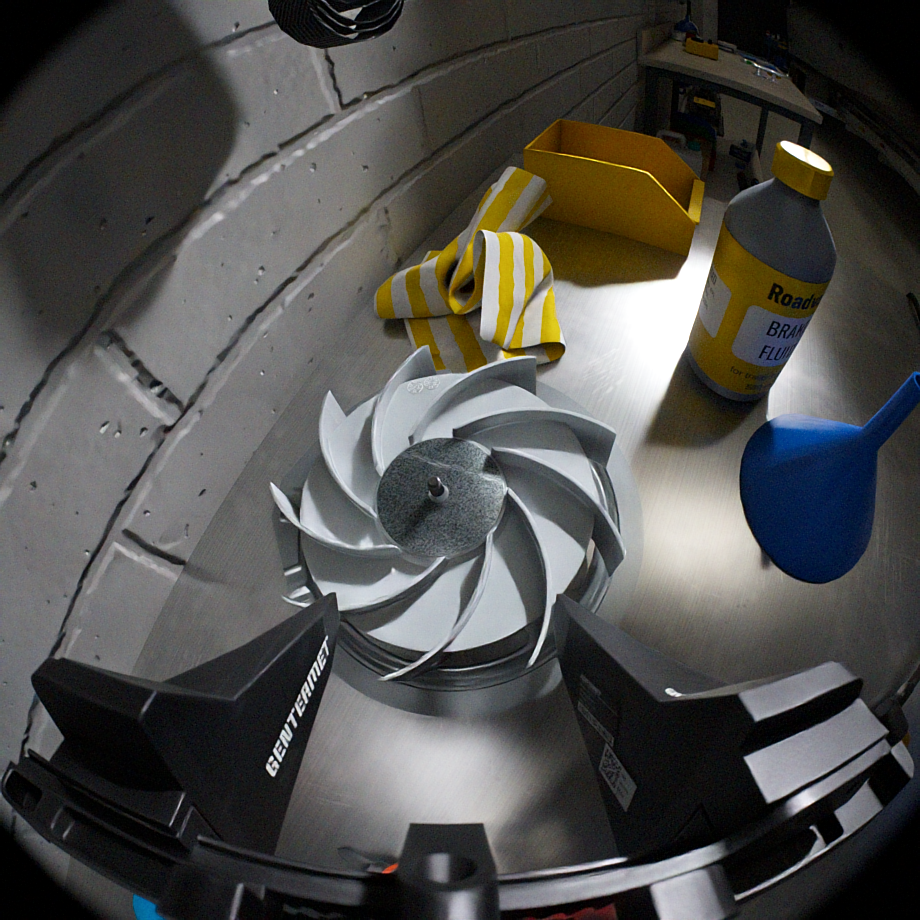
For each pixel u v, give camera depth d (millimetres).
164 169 154
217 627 243
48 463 156
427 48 260
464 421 197
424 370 220
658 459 255
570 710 198
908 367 250
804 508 193
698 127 1520
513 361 198
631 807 66
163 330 202
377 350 328
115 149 122
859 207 1813
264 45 152
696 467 248
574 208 358
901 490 207
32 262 112
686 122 1534
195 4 97
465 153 389
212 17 112
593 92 645
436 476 169
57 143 91
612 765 76
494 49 332
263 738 70
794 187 138
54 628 171
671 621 210
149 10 79
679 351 290
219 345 244
